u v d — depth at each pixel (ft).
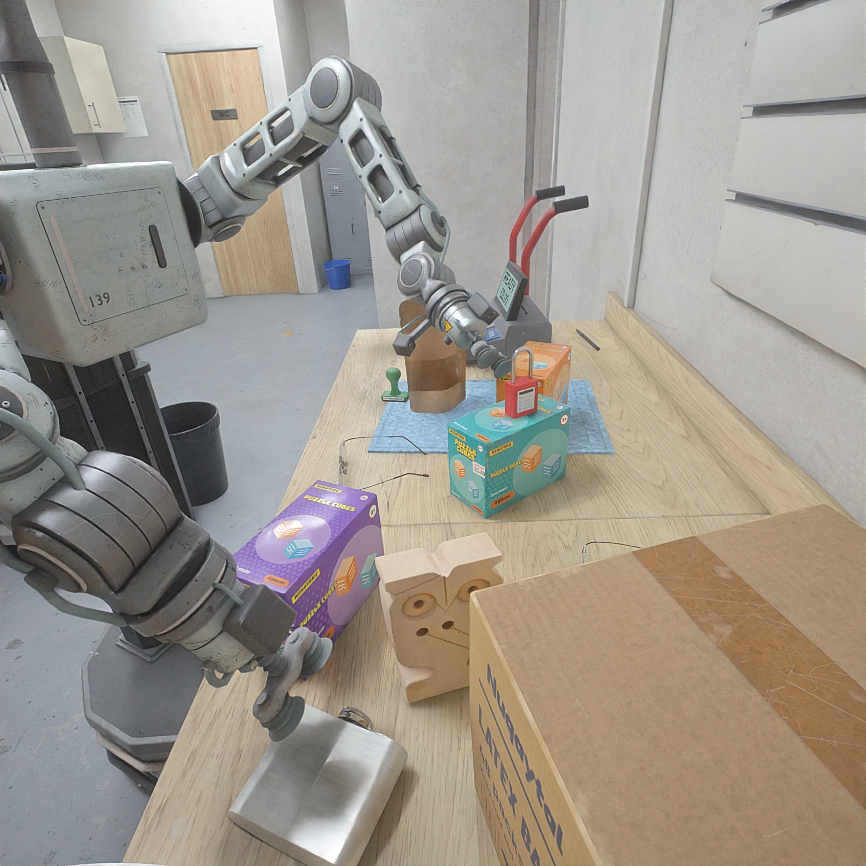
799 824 0.672
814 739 0.759
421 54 8.428
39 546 0.964
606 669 0.873
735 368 2.580
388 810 1.309
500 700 0.932
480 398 3.255
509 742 0.918
